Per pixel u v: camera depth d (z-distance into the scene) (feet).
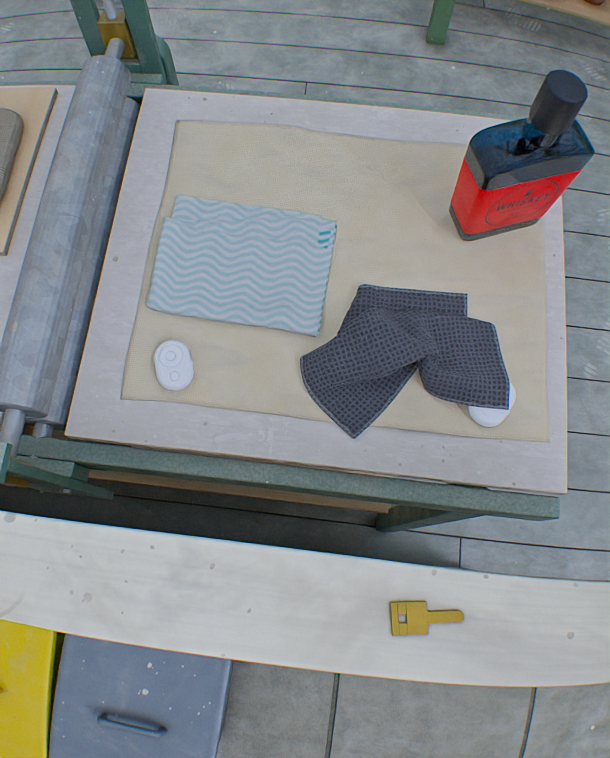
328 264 2.400
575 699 4.366
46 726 3.057
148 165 2.575
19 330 2.095
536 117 1.851
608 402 5.064
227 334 2.337
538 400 2.235
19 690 3.114
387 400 2.231
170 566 1.471
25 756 2.988
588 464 4.916
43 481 2.033
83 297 2.425
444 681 1.383
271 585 1.454
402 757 4.301
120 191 2.541
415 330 2.219
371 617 1.428
